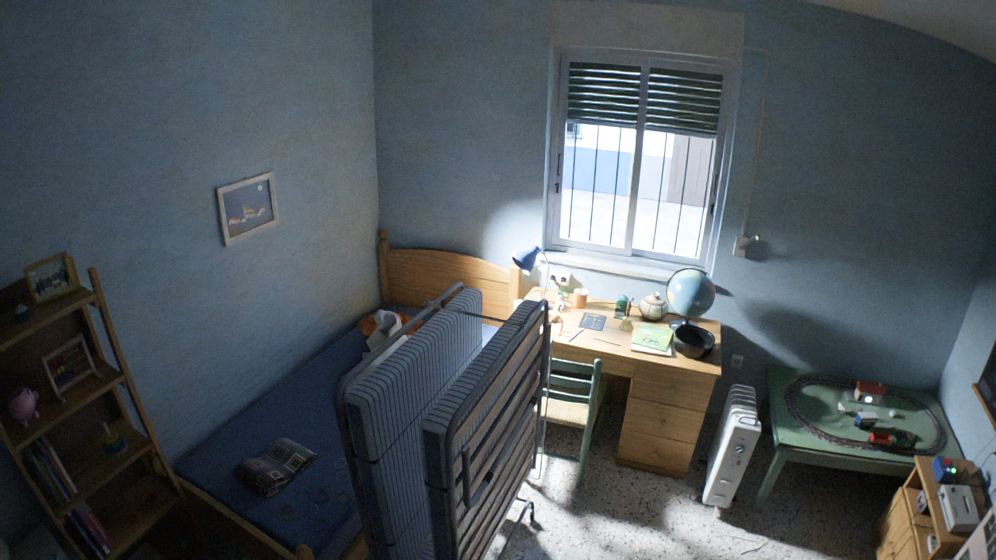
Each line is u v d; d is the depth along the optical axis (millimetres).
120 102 1439
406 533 1529
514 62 2529
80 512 1213
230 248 2132
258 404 2277
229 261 2139
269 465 1848
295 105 2342
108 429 1415
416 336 1495
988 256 1754
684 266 2683
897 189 1955
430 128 2876
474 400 1255
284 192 2405
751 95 2122
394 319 2729
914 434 1862
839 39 1827
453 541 1257
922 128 1783
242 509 1662
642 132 2505
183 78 1685
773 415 2151
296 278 2609
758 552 1948
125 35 1367
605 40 2298
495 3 2434
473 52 2592
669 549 2032
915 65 1684
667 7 2113
